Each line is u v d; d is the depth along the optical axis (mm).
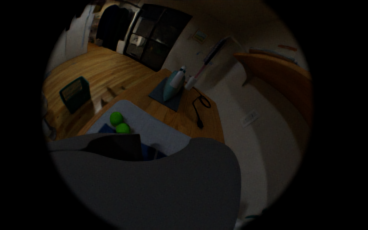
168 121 304
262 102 279
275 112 185
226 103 593
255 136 246
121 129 144
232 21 750
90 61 1090
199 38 1488
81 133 104
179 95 458
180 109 390
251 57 243
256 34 395
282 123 133
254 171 152
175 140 228
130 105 221
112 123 146
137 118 209
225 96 652
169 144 209
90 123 137
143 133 191
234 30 1012
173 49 1812
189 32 1446
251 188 106
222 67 1024
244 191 119
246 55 277
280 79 126
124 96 264
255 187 95
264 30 245
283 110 142
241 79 528
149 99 325
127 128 155
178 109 382
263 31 266
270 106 222
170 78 408
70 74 566
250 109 347
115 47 699
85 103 685
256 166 159
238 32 952
